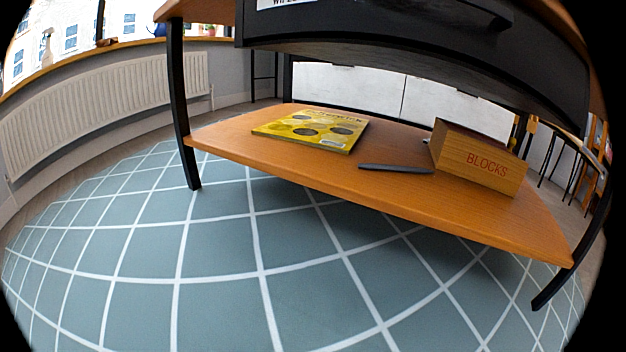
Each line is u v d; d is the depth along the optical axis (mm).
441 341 154
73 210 304
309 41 183
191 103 1154
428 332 173
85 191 388
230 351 165
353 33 153
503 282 196
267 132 376
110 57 544
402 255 303
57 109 334
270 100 1682
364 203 228
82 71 426
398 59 211
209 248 306
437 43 113
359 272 279
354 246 327
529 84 70
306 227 367
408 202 209
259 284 257
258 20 182
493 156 221
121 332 133
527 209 179
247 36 198
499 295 177
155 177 492
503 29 61
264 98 1794
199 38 947
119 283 200
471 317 168
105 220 311
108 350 96
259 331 195
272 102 1585
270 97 1856
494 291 190
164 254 277
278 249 318
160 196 417
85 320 110
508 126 628
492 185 237
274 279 267
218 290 240
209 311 208
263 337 188
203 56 1011
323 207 421
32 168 263
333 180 246
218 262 283
